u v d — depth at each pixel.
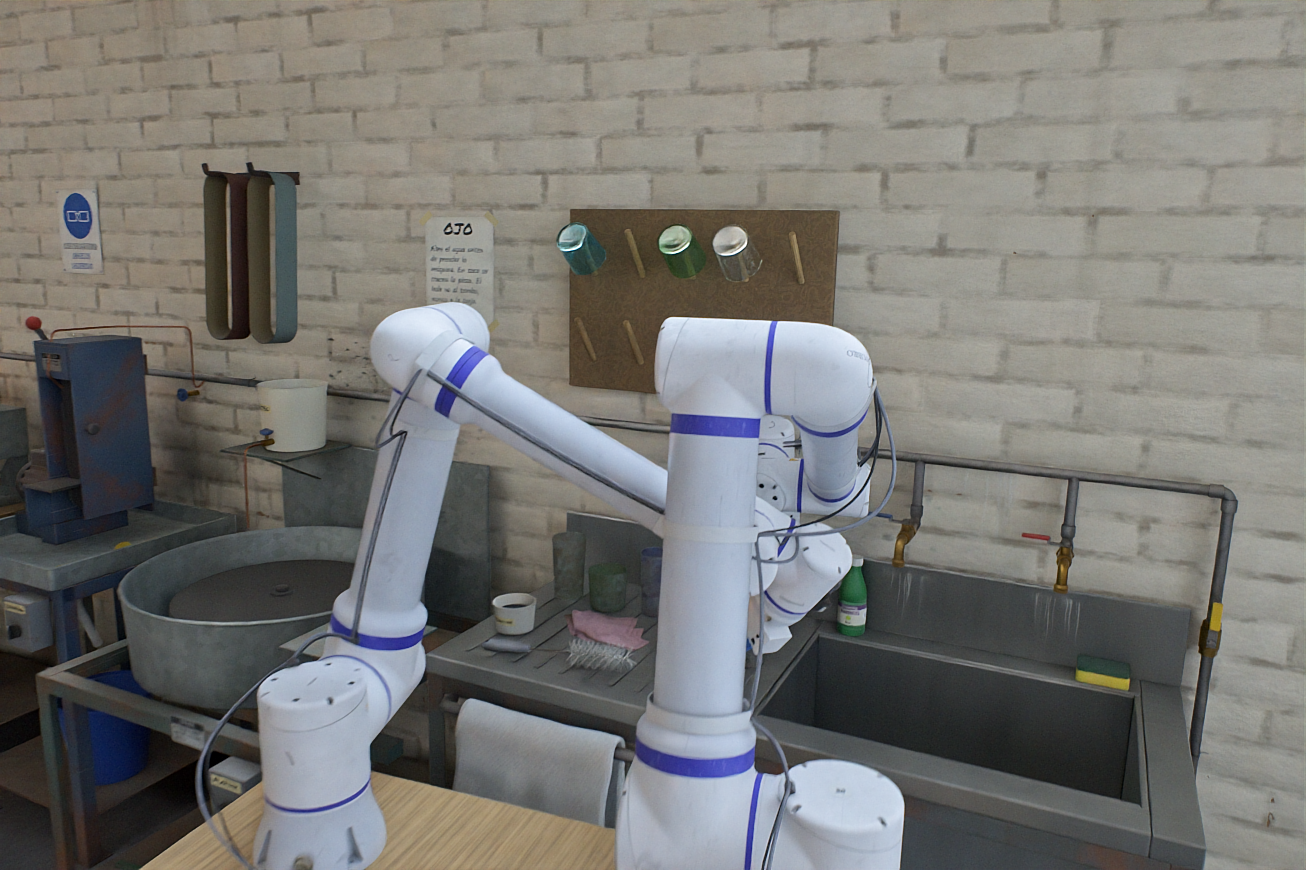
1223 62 1.704
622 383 2.247
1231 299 1.756
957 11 1.870
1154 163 1.776
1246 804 1.885
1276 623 1.816
